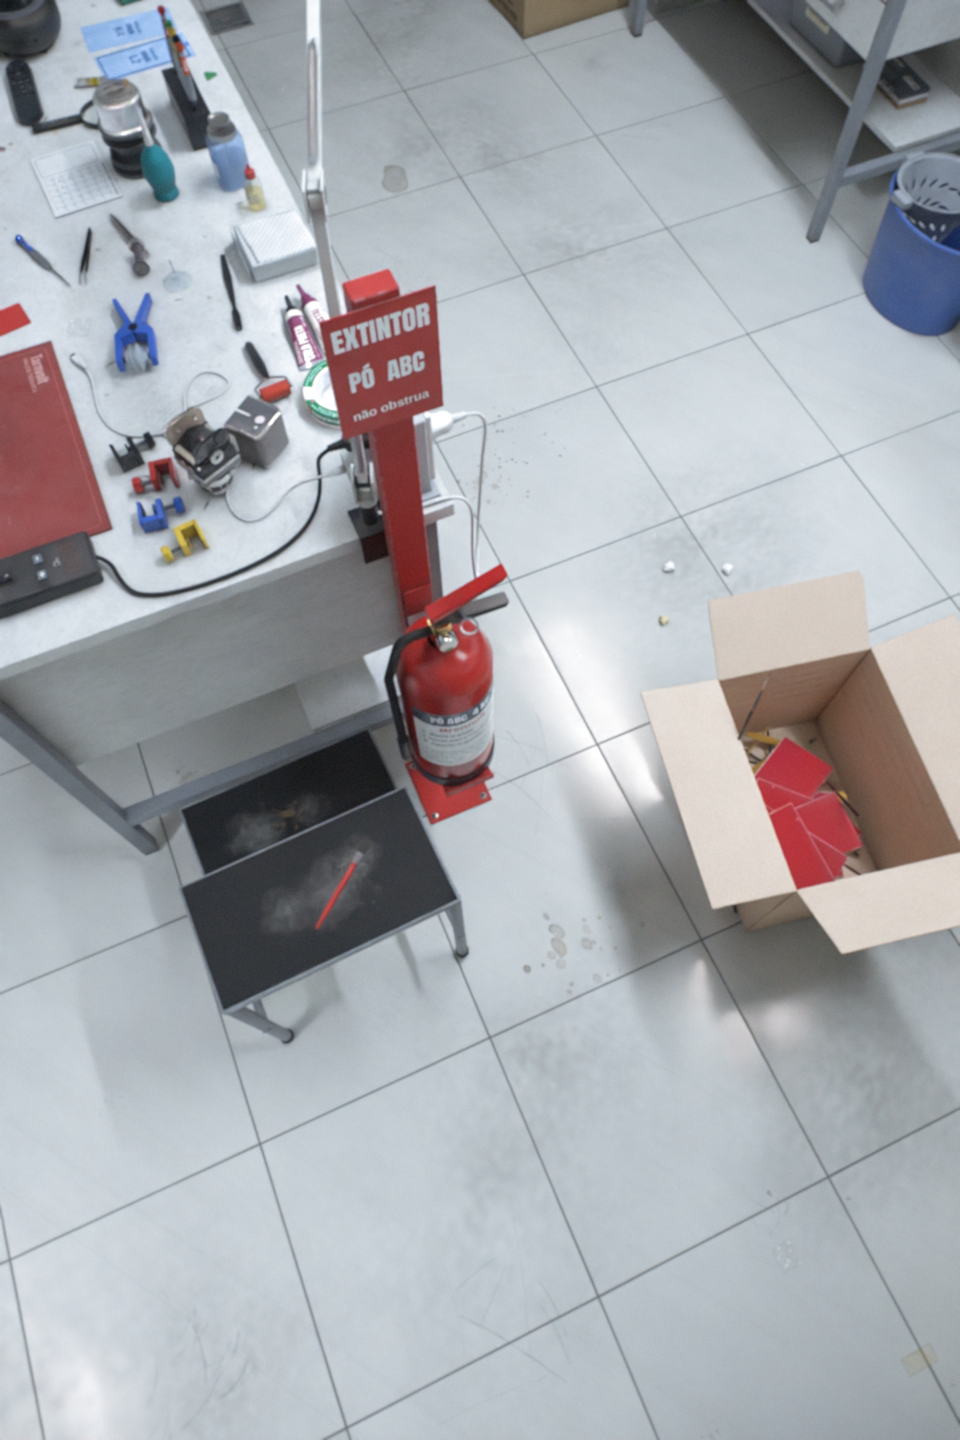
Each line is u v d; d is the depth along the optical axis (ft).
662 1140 5.422
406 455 3.553
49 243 4.883
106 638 3.939
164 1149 5.437
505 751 6.469
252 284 4.734
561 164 9.071
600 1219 5.256
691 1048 5.632
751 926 5.792
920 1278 5.115
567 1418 4.871
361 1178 5.361
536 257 8.531
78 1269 5.187
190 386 4.450
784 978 5.800
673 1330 5.030
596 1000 5.758
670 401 7.785
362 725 5.883
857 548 7.141
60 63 5.539
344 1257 5.195
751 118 9.328
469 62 9.777
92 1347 5.032
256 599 4.429
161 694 4.791
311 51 2.989
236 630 4.579
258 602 4.456
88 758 5.032
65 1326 5.075
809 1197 5.288
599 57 9.786
